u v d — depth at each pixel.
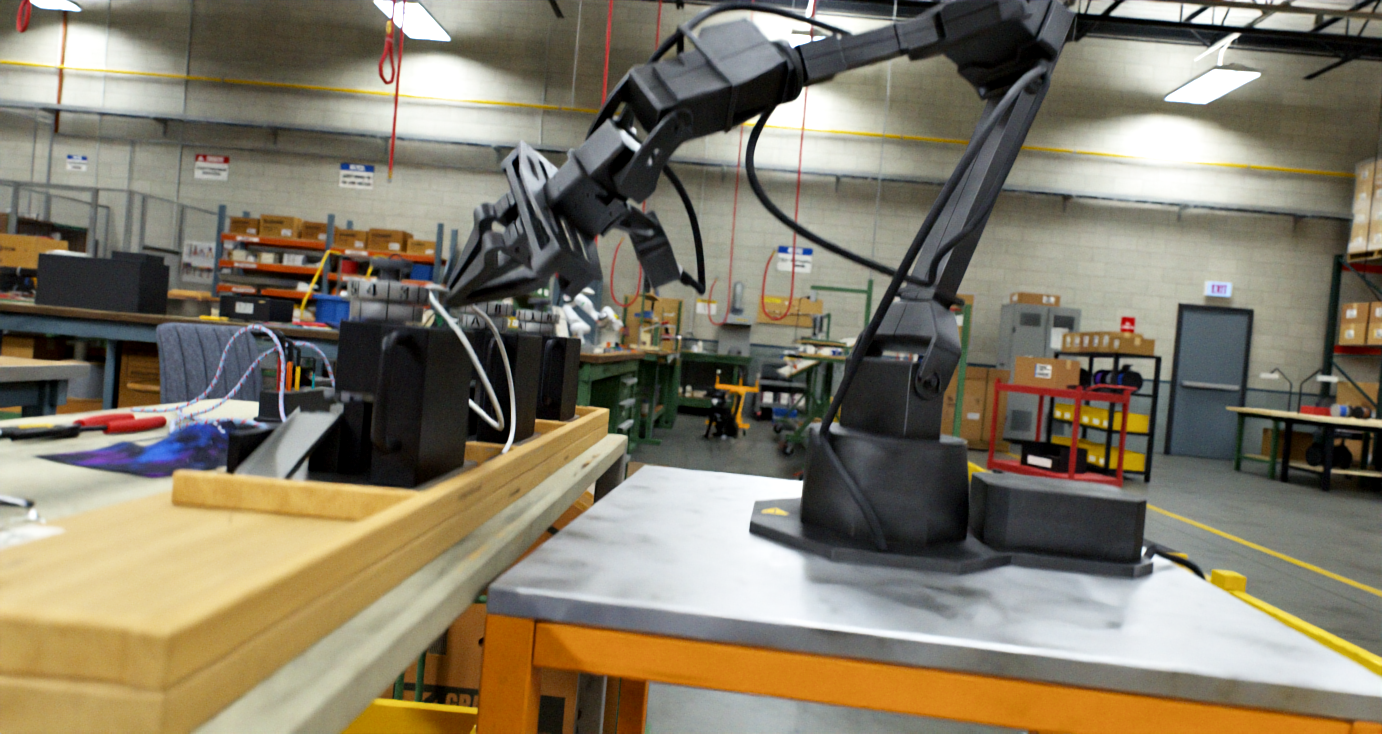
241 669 0.262
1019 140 0.606
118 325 3.155
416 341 0.481
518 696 0.430
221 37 11.577
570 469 0.769
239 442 0.456
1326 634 1.866
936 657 0.409
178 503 0.436
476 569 0.432
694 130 0.556
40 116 10.679
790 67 0.564
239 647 0.262
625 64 11.475
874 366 0.634
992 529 0.602
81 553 0.341
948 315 0.622
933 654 0.409
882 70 11.409
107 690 0.227
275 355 9.230
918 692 0.411
